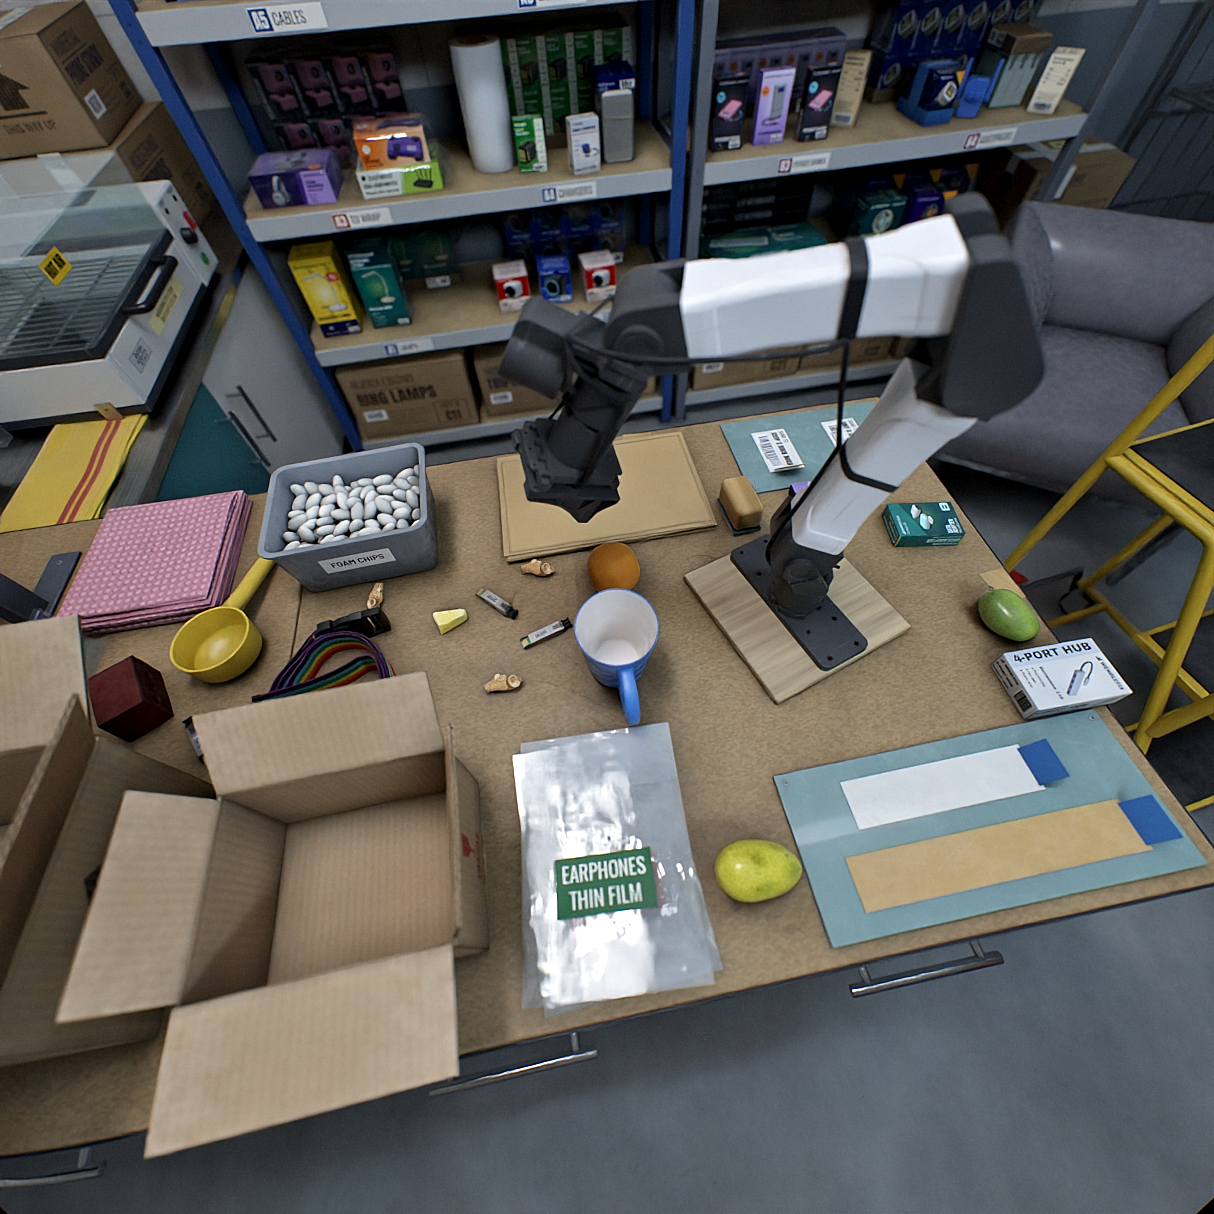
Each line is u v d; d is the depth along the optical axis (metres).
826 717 0.645
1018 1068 1.094
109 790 0.491
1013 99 1.654
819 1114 1.068
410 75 1.614
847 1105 1.074
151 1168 1.067
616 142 1.519
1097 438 1.456
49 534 0.864
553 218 1.849
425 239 1.831
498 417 2.115
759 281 0.391
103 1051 0.499
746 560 0.753
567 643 0.716
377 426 2.039
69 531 0.866
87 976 0.383
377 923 0.542
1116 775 0.590
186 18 1.151
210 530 0.803
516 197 1.509
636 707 0.585
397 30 1.538
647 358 0.418
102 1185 1.055
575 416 0.508
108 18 1.432
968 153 2.028
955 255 0.349
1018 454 1.543
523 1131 1.073
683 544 0.800
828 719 0.644
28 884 0.397
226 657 0.722
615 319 0.412
